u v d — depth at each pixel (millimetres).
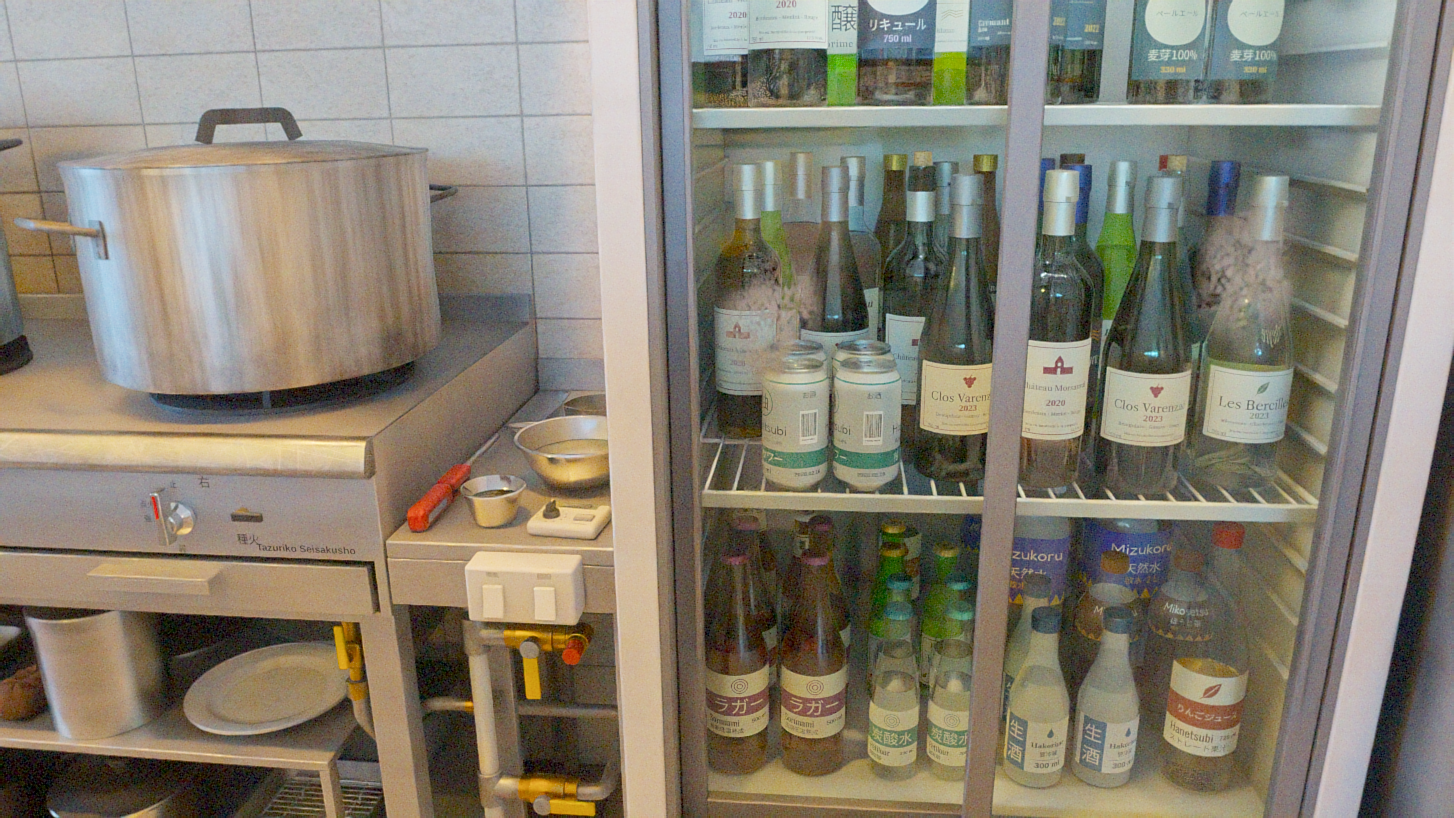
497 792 1167
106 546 1086
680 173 877
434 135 1499
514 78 1462
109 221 1007
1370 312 824
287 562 1076
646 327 888
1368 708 919
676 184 880
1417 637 911
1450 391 869
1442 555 876
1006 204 831
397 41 1464
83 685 1187
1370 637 899
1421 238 800
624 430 917
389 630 1087
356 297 1085
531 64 1454
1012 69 802
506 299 1537
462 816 1397
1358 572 885
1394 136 780
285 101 1507
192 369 1036
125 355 1053
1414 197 793
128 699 1217
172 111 1529
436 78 1474
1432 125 775
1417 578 914
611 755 1220
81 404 1147
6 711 1229
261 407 1099
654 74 840
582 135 1476
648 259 871
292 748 1193
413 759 1139
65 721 1204
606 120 839
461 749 1544
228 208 997
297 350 1057
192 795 1343
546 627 1102
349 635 1122
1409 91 773
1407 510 862
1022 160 819
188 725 1238
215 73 1506
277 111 1170
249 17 1476
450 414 1231
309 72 1490
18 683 1250
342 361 1088
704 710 1033
